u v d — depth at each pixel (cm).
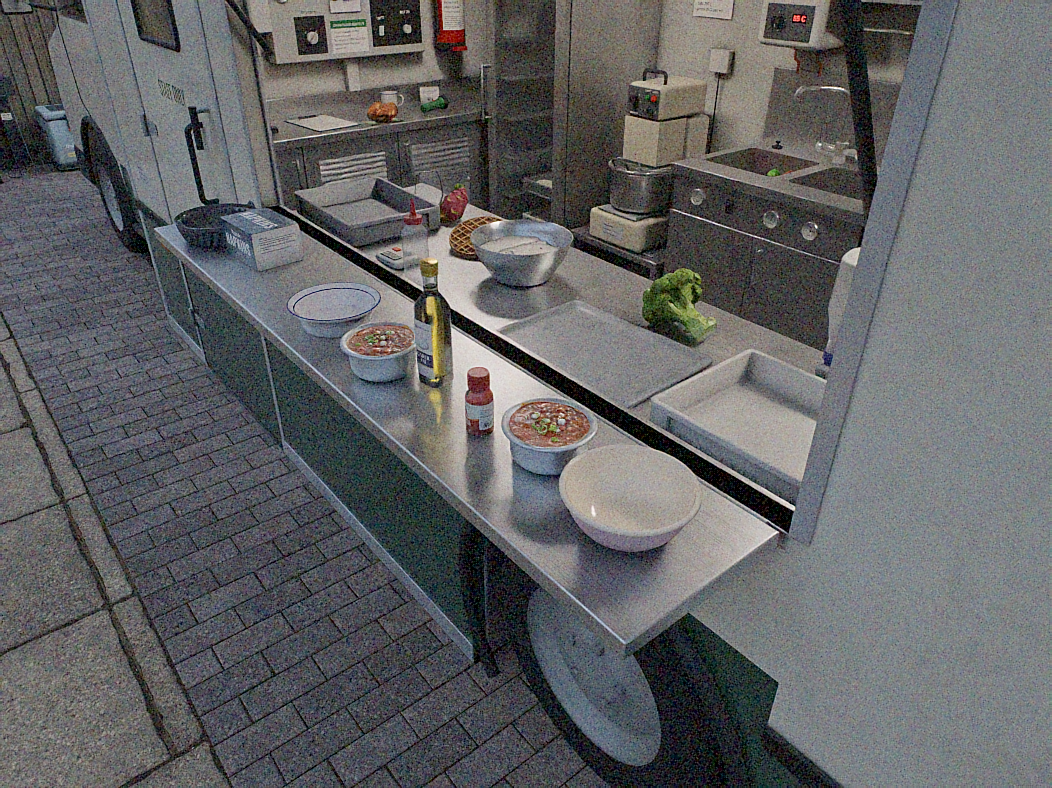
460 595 191.8
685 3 334.6
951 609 82.5
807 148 310.3
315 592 221.1
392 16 364.1
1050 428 68.4
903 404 79.0
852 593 92.5
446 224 228.3
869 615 91.5
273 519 248.4
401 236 218.6
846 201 251.1
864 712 97.3
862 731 98.7
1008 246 66.2
